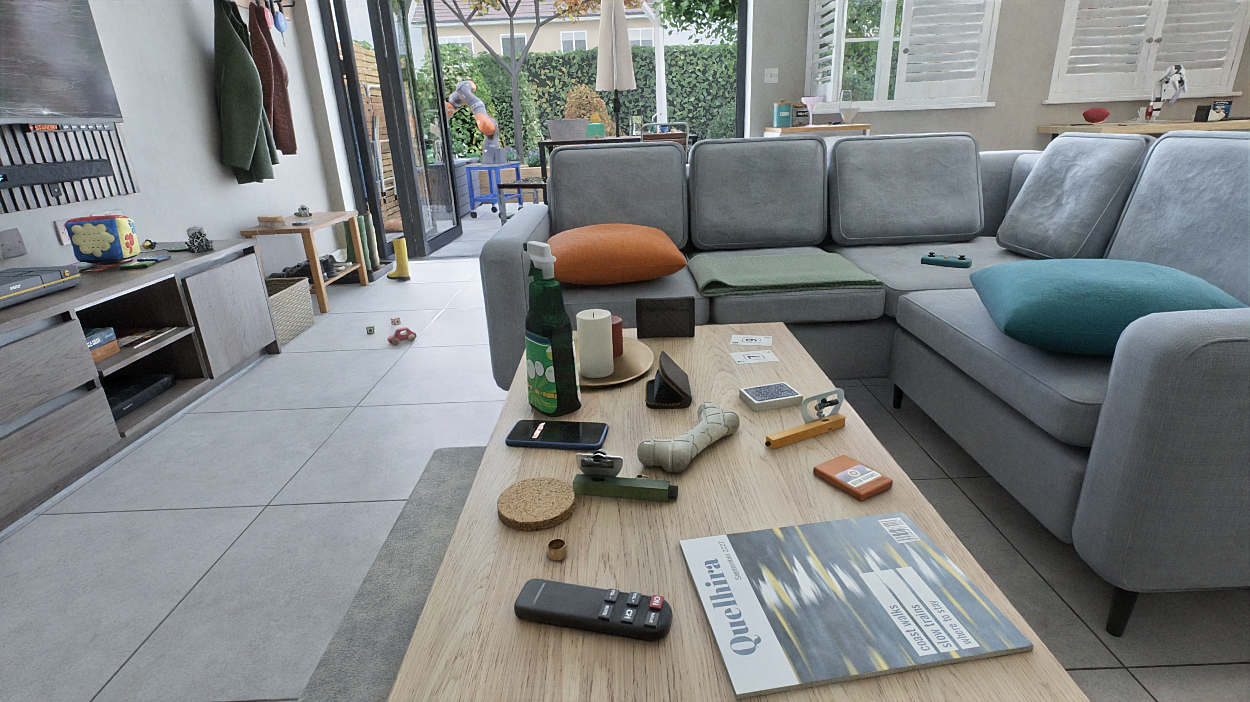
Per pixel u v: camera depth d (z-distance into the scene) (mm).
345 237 3947
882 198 2247
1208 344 893
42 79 2038
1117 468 1010
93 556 1481
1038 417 1185
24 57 1979
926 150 2259
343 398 2290
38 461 1619
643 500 818
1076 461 1139
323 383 2434
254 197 3378
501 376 1899
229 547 1494
